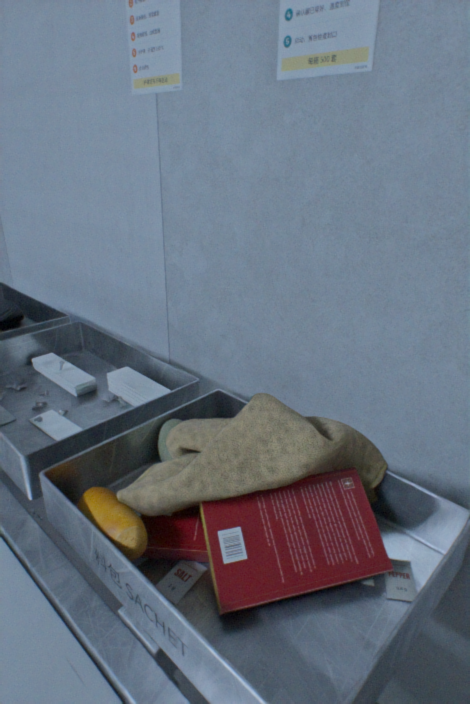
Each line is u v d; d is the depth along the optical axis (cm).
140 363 84.7
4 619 45.6
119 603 140.9
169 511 48.0
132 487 50.9
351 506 49.5
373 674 33.4
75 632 44.1
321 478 50.9
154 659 41.2
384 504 54.7
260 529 46.9
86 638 42.7
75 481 56.0
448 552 42.6
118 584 43.8
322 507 49.0
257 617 43.5
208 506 47.5
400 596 45.6
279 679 38.5
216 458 47.4
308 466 47.2
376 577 47.8
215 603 44.8
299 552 46.1
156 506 47.1
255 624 42.9
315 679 38.5
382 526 54.3
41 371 88.9
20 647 43.0
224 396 70.1
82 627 43.7
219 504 47.7
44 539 53.3
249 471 47.1
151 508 47.5
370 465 53.7
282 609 44.3
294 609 44.3
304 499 49.3
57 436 69.5
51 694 39.4
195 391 73.5
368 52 78.4
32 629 44.7
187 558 48.9
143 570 48.2
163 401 69.0
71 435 59.0
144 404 66.4
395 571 48.2
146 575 47.6
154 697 38.2
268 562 45.2
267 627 42.6
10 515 56.7
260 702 31.0
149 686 39.0
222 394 70.3
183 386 71.3
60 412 74.6
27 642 43.5
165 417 64.0
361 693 32.4
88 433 60.7
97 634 43.1
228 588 43.4
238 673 32.6
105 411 76.8
